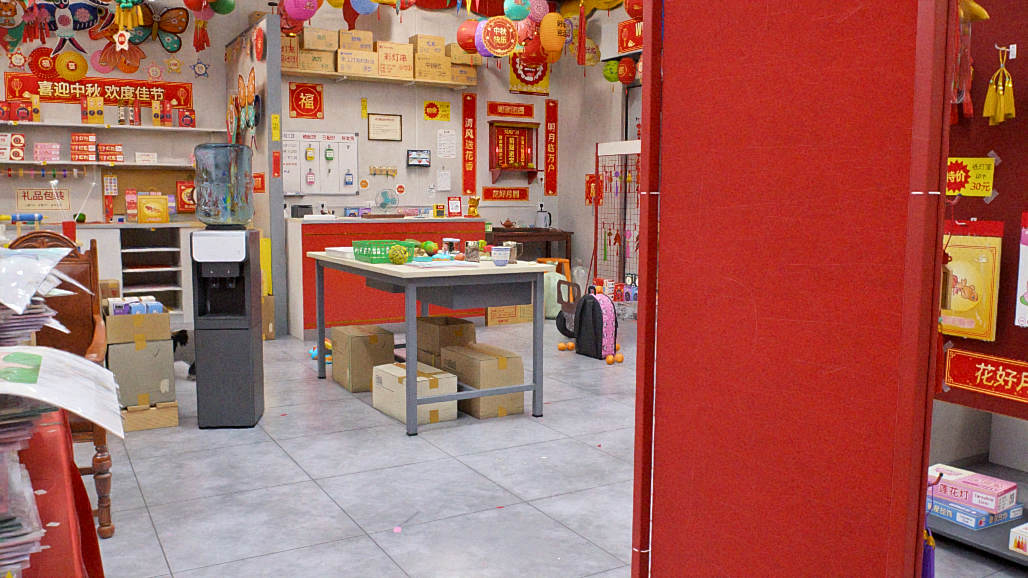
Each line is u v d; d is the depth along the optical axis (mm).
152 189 7457
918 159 997
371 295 6528
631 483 3197
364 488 3123
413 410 3807
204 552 2542
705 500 1386
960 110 2658
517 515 2868
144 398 3864
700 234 1365
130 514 2838
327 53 7884
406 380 3808
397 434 3840
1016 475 3286
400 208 8698
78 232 6672
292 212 6549
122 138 7305
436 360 4495
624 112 8445
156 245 7481
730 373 1322
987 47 2569
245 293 3847
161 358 3886
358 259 4304
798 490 1212
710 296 1352
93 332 2979
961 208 2673
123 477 3213
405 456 3515
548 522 2807
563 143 9519
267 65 6333
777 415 1241
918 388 1020
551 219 9652
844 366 1132
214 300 3931
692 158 1373
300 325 6360
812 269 1171
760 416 1270
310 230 6234
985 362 2627
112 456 3471
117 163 7123
